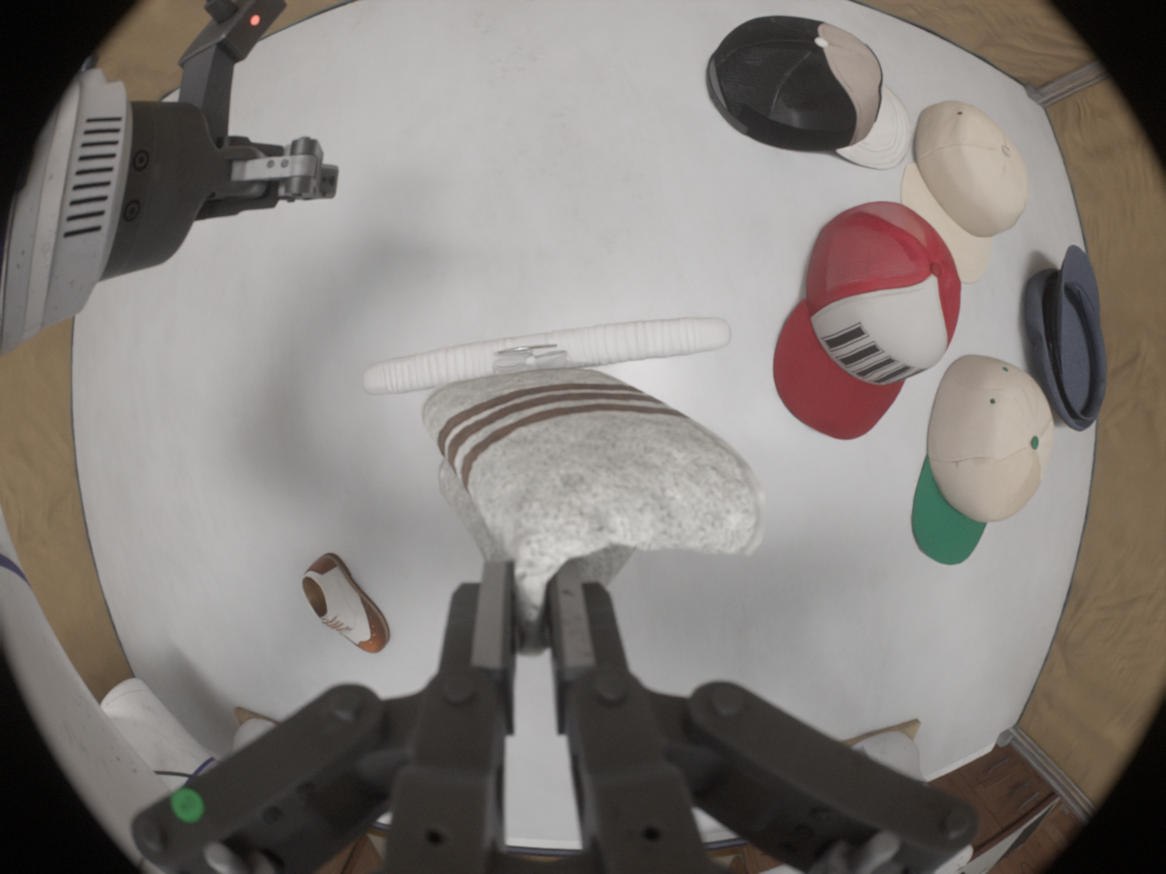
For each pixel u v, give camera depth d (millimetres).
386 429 494
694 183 460
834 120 371
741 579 509
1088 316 407
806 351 454
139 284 473
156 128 83
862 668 525
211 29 95
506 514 127
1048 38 223
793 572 508
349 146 455
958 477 430
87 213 63
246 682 545
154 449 503
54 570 400
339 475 501
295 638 530
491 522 138
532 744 541
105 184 66
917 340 350
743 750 59
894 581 509
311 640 529
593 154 457
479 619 88
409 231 469
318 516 508
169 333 482
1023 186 344
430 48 438
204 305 478
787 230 464
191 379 490
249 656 538
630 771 53
